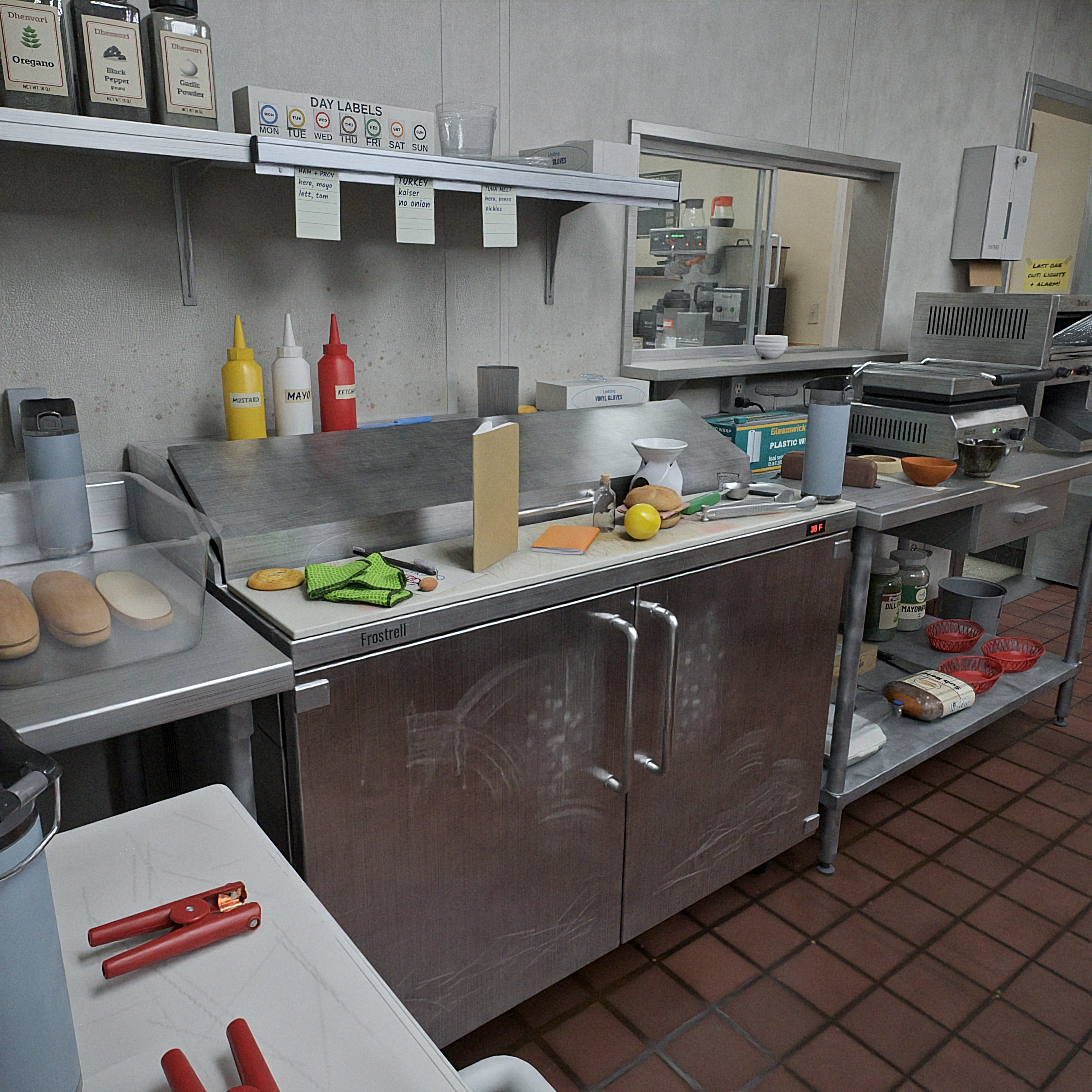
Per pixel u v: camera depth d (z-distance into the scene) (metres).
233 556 1.340
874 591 2.944
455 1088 0.566
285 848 1.273
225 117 1.608
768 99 2.434
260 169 1.373
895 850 2.251
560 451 1.815
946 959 1.889
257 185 1.668
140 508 1.617
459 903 1.425
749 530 1.649
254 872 0.769
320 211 1.443
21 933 0.483
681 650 1.622
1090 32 3.402
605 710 1.533
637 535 1.526
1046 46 3.234
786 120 2.495
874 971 1.852
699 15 2.221
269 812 1.305
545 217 2.077
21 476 1.538
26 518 1.529
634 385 2.112
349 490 1.511
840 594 1.907
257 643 1.134
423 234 1.563
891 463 2.227
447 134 1.877
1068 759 2.700
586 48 2.041
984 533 2.162
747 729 1.808
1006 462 2.392
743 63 2.348
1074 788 2.543
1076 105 3.440
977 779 2.583
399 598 1.231
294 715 1.168
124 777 1.673
